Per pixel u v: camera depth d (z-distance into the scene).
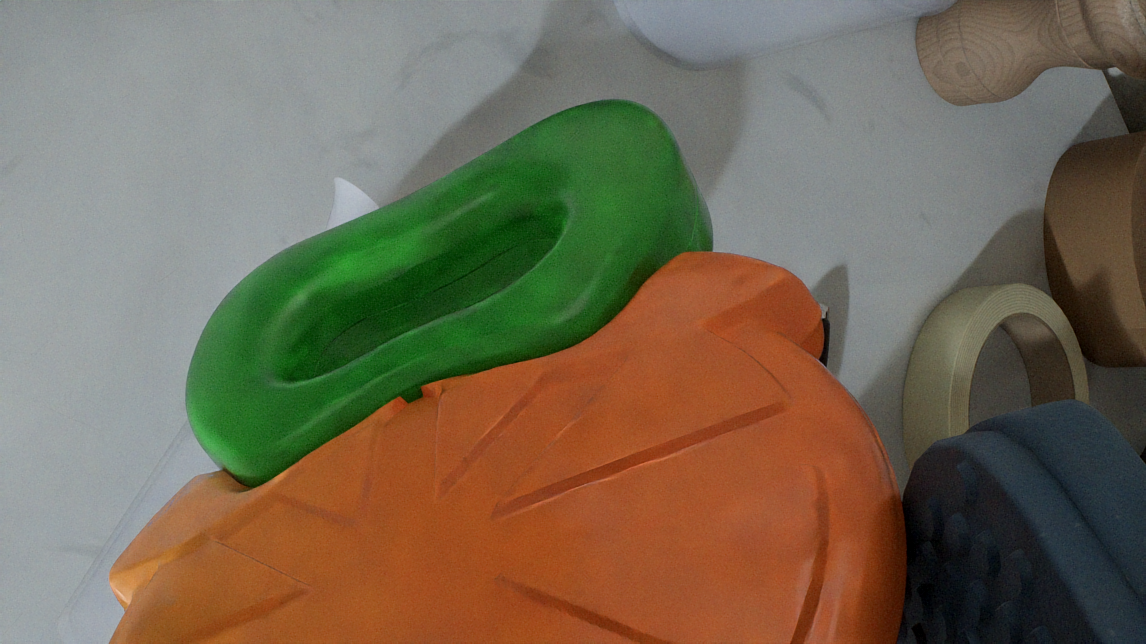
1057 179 0.435
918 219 0.400
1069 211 0.422
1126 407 0.467
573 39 0.336
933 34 0.389
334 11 0.305
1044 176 0.438
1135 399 0.471
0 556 0.269
